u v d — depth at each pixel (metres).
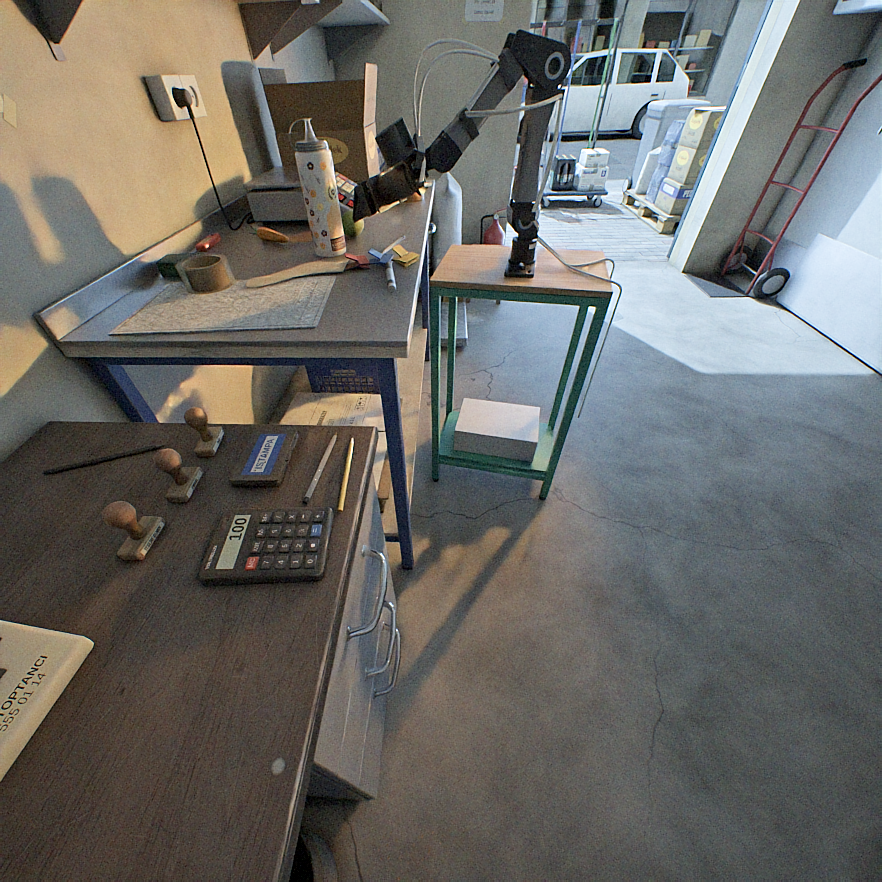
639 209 4.083
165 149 0.951
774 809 0.829
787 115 2.314
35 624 0.420
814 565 1.223
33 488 0.565
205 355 0.687
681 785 0.862
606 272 0.971
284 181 1.110
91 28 0.750
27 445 0.635
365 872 0.784
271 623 0.411
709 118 3.118
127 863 0.287
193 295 0.801
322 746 0.420
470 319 2.537
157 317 0.731
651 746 0.913
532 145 0.830
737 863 0.775
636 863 0.780
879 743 0.902
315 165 0.823
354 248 1.000
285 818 0.302
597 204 4.421
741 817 0.822
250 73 1.345
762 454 1.575
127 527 0.453
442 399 1.921
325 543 0.466
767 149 2.430
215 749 0.335
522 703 0.984
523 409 1.445
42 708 0.351
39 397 0.668
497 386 1.984
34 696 0.350
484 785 0.874
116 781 0.322
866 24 2.046
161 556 0.475
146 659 0.390
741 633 1.086
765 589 1.174
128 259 0.848
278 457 0.571
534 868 0.780
